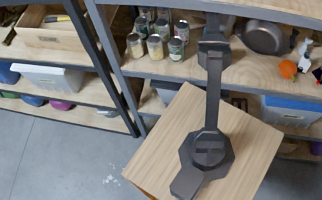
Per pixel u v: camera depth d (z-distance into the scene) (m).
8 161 2.152
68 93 1.729
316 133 1.444
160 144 1.049
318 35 1.201
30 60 1.318
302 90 1.080
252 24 1.222
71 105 2.133
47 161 2.124
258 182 0.943
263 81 1.117
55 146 2.177
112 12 1.379
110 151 2.117
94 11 0.891
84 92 1.719
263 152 0.991
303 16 0.701
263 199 1.832
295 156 1.845
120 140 2.149
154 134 1.069
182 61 1.198
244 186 0.944
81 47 1.234
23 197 1.999
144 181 0.991
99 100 1.682
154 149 1.042
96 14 0.904
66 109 2.133
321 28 0.714
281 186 1.855
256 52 1.123
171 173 0.995
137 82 2.250
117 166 2.058
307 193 1.801
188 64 1.189
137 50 1.166
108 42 1.046
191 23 1.292
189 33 1.177
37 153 2.163
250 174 0.961
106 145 2.142
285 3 0.709
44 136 2.227
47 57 1.292
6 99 2.321
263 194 1.848
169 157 1.023
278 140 1.004
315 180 1.835
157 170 1.005
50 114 2.201
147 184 0.985
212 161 0.918
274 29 1.196
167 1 0.787
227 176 0.968
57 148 2.167
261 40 1.210
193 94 1.129
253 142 1.013
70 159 2.116
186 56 1.208
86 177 2.039
